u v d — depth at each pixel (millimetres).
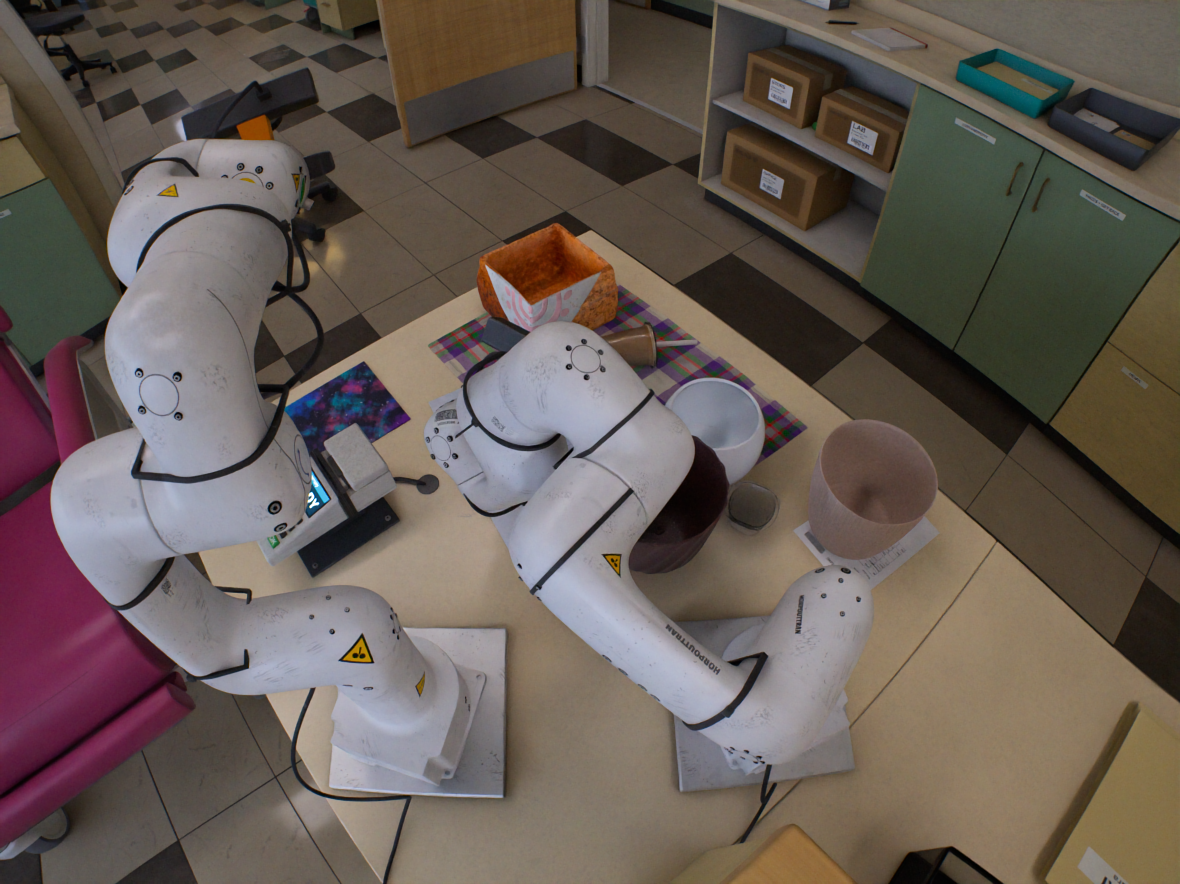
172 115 3580
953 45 1696
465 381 576
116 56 4755
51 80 1839
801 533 834
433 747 592
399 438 936
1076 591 1508
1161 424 1404
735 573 802
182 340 258
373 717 597
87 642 916
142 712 971
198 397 270
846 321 2154
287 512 333
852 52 1643
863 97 1945
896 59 1536
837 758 641
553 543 430
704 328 1067
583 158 2818
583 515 439
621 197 2611
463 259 2369
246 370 293
